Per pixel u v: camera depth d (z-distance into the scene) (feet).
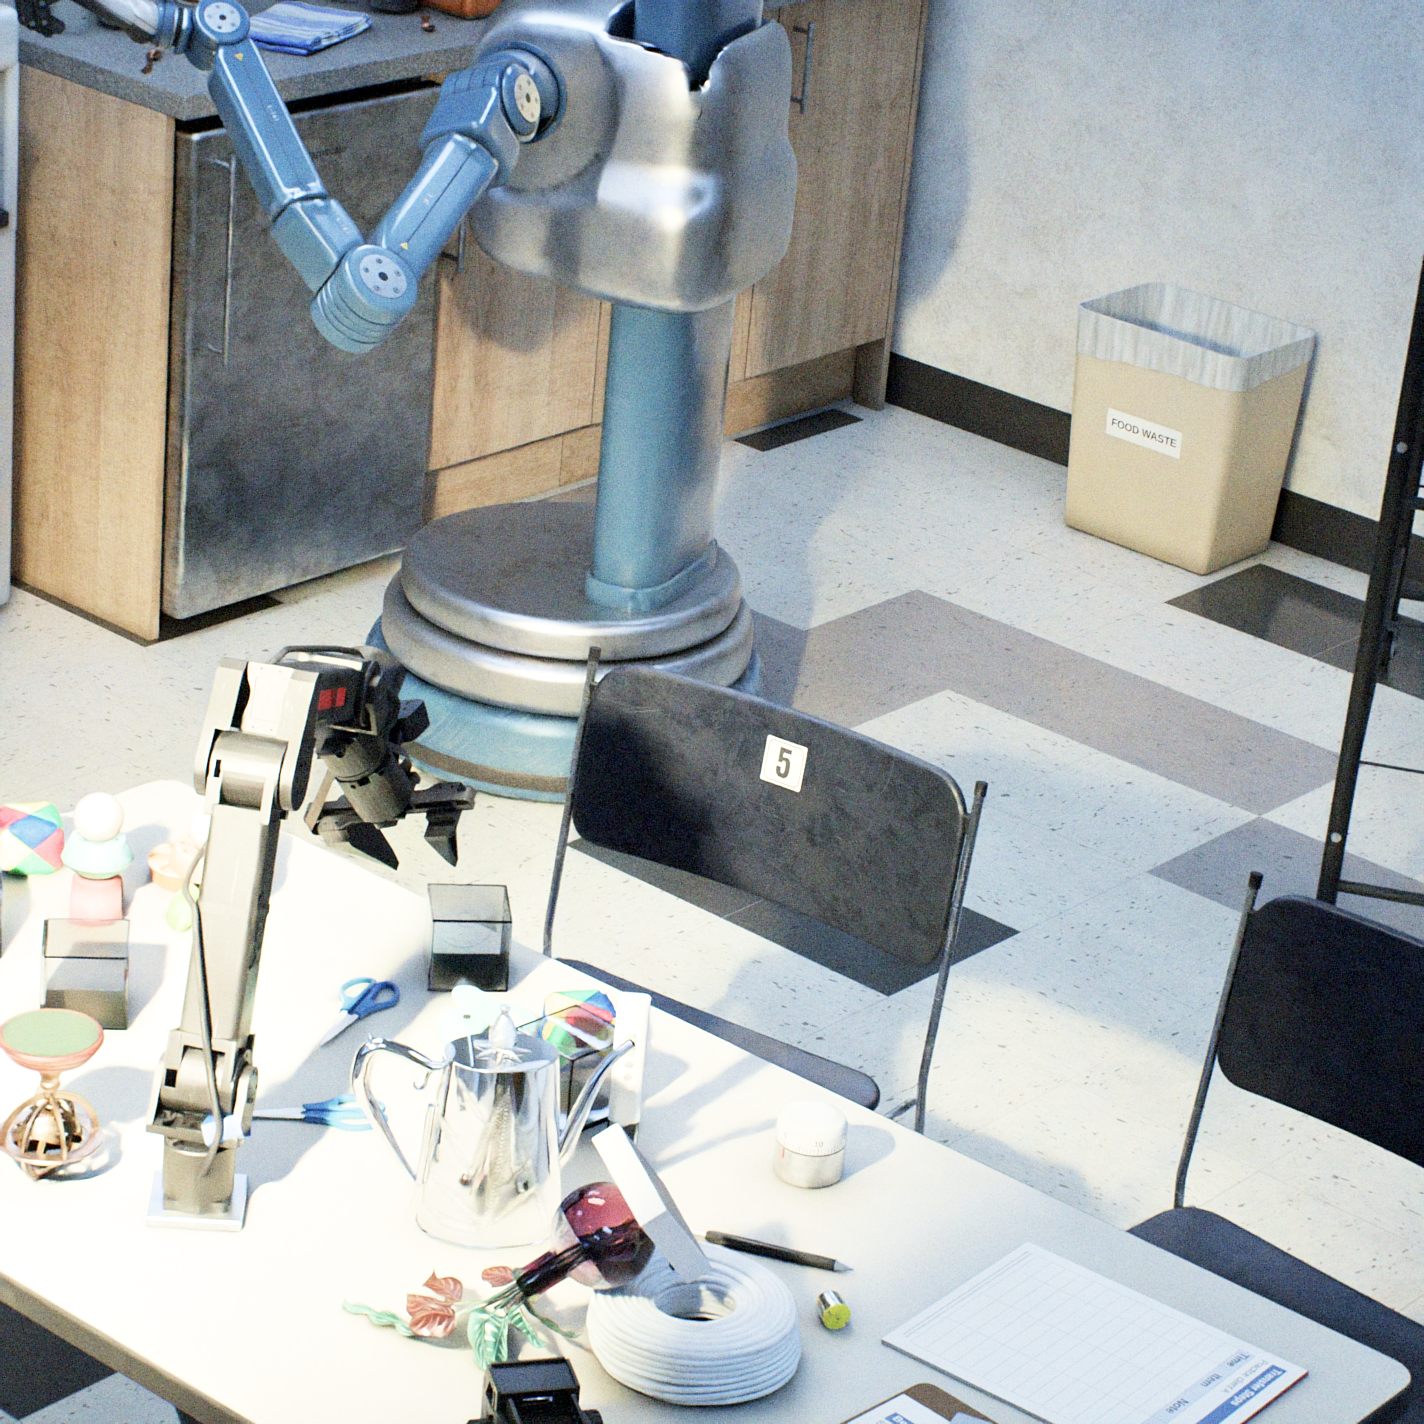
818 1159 11.201
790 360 24.012
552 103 18.124
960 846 13.552
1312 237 22.696
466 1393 10.147
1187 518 22.653
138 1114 11.301
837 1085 13.784
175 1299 10.432
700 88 17.933
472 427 21.947
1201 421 22.367
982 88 23.984
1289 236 22.798
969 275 24.423
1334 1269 15.769
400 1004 12.047
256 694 10.747
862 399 24.959
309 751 10.733
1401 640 22.091
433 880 18.264
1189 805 19.780
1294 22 22.404
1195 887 18.910
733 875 14.183
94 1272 10.518
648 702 14.209
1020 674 21.153
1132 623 21.972
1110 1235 11.155
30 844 12.553
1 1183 10.891
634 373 18.621
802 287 23.858
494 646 19.012
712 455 19.313
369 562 21.813
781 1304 10.342
